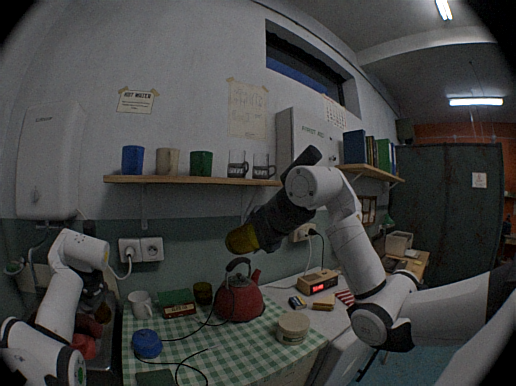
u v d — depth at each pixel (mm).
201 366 342
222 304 563
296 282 913
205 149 717
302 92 976
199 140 701
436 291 135
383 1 543
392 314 172
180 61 611
